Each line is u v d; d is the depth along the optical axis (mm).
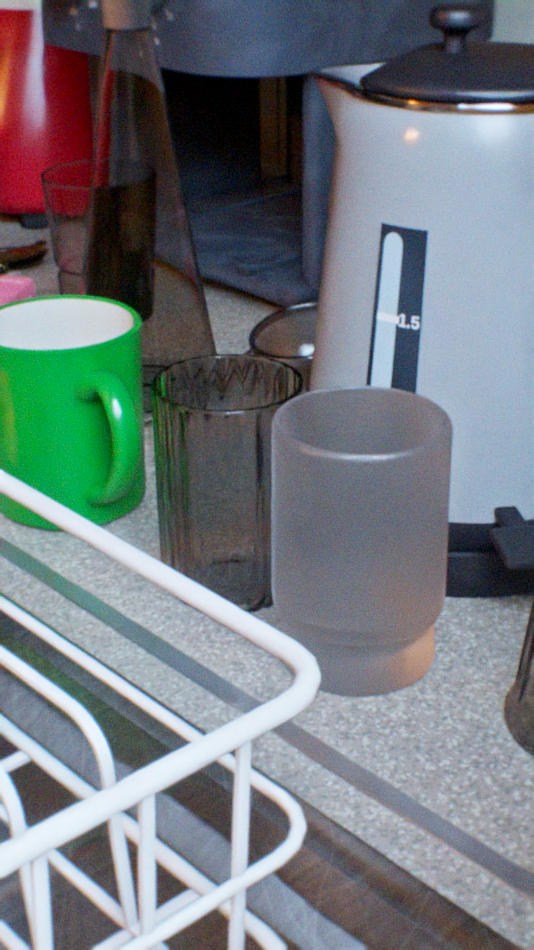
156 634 609
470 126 574
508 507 625
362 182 608
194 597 399
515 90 569
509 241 587
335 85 626
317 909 454
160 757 527
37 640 598
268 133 1348
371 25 911
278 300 963
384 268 607
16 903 467
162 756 527
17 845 303
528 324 600
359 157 608
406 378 615
